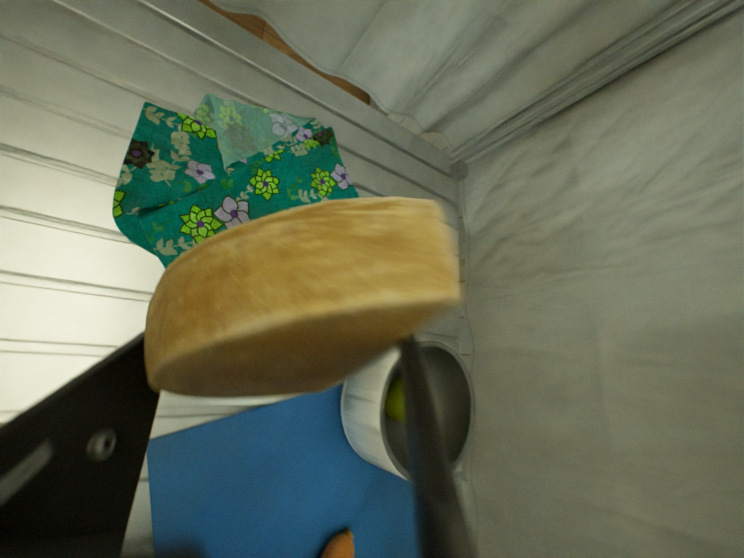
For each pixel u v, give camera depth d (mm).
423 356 442
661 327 378
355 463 416
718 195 354
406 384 68
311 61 488
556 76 492
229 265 66
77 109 313
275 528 348
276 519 350
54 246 286
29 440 71
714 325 343
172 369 79
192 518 307
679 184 387
